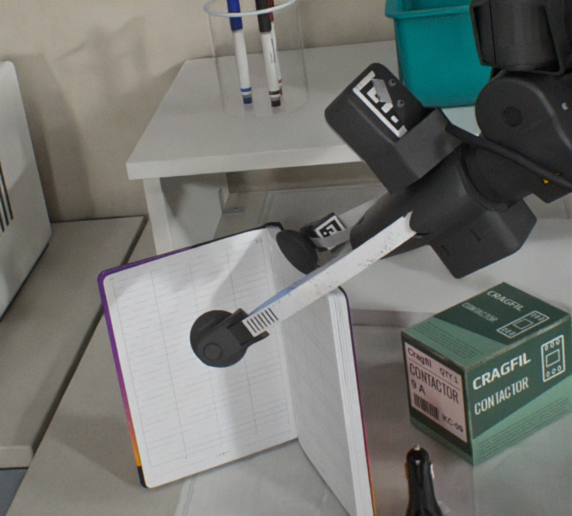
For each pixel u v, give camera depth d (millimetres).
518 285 1230
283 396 1047
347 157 1194
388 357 1173
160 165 1221
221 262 984
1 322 1393
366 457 918
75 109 1585
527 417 1019
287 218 1501
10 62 1458
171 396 1006
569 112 660
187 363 1002
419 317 1210
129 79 1560
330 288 731
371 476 1005
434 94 1236
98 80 1566
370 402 1106
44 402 1221
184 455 1029
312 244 874
